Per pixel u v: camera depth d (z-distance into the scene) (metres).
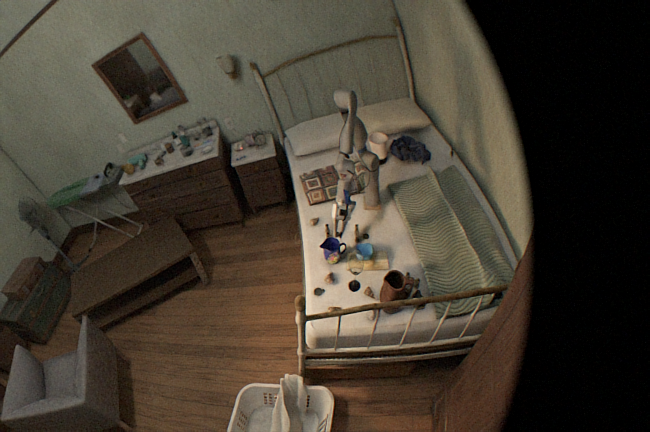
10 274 3.809
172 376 1.949
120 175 3.189
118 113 2.680
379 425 0.621
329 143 1.276
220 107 2.045
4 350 3.138
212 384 1.667
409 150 0.701
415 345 0.463
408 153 0.684
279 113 1.731
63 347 3.050
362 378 0.863
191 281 2.441
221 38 1.581
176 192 2.483
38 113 3.173
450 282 0.349
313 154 1.431
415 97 0.679
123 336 2.590
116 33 2.020
